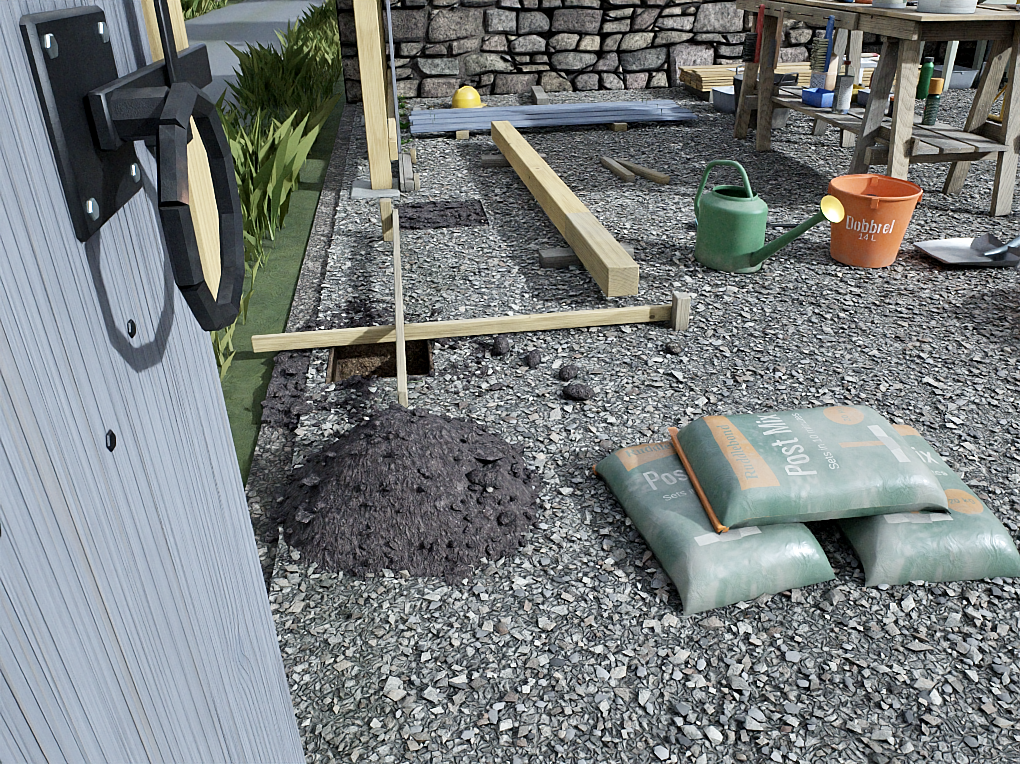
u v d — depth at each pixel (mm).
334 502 1554
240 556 454
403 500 1531
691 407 2002
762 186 3753
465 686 1259
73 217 258
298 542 1556
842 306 2530
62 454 245
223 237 332
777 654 1303
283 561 1530
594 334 2385
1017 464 1754
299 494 1650
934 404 1985
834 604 1396
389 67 6048
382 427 1602
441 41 6022
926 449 1668
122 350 310
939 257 2799
